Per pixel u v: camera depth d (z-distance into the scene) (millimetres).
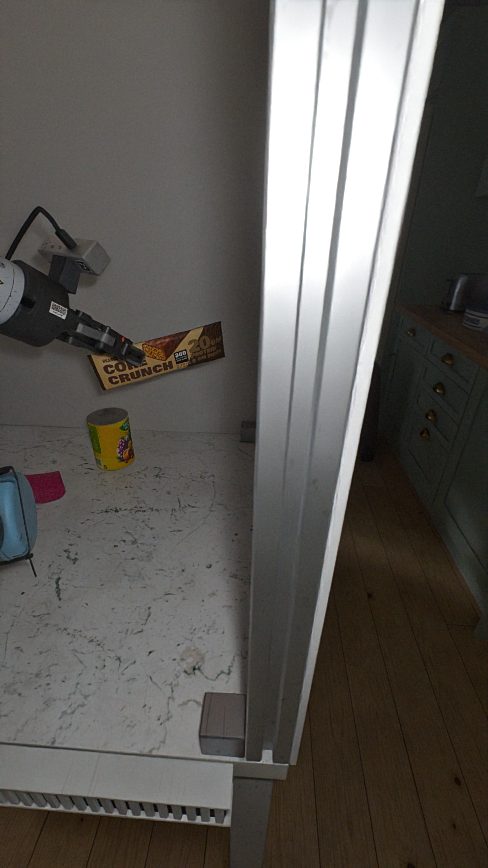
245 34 530
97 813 330
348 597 1478
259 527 192
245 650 416
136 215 650
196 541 560
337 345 143
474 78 1761
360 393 152
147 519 601
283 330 142
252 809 411
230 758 331
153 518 603
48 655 409
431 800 954
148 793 312
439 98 1805
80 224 662
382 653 1284
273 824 912
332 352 145
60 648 416
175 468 729
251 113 573
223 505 633
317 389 154
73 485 678
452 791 970
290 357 147
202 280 696
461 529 1503
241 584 493
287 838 892
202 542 558
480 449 1397
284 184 119
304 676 259
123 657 408
